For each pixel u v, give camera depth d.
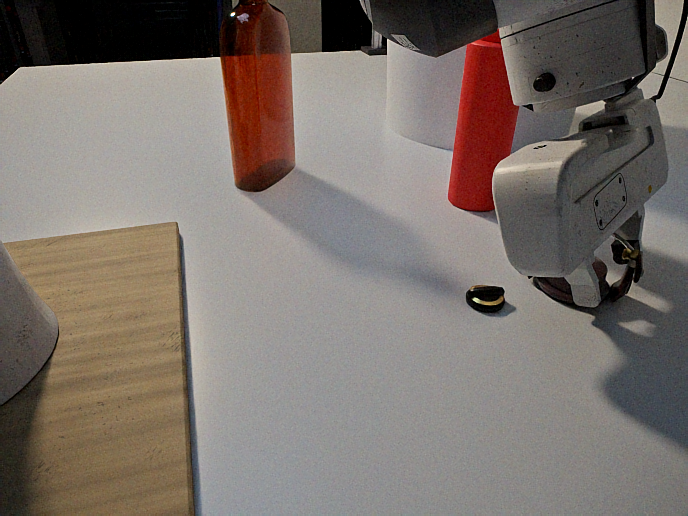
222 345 0.341
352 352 0.336
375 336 0.350
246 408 0.295
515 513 0.242
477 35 0.252
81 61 3.909
